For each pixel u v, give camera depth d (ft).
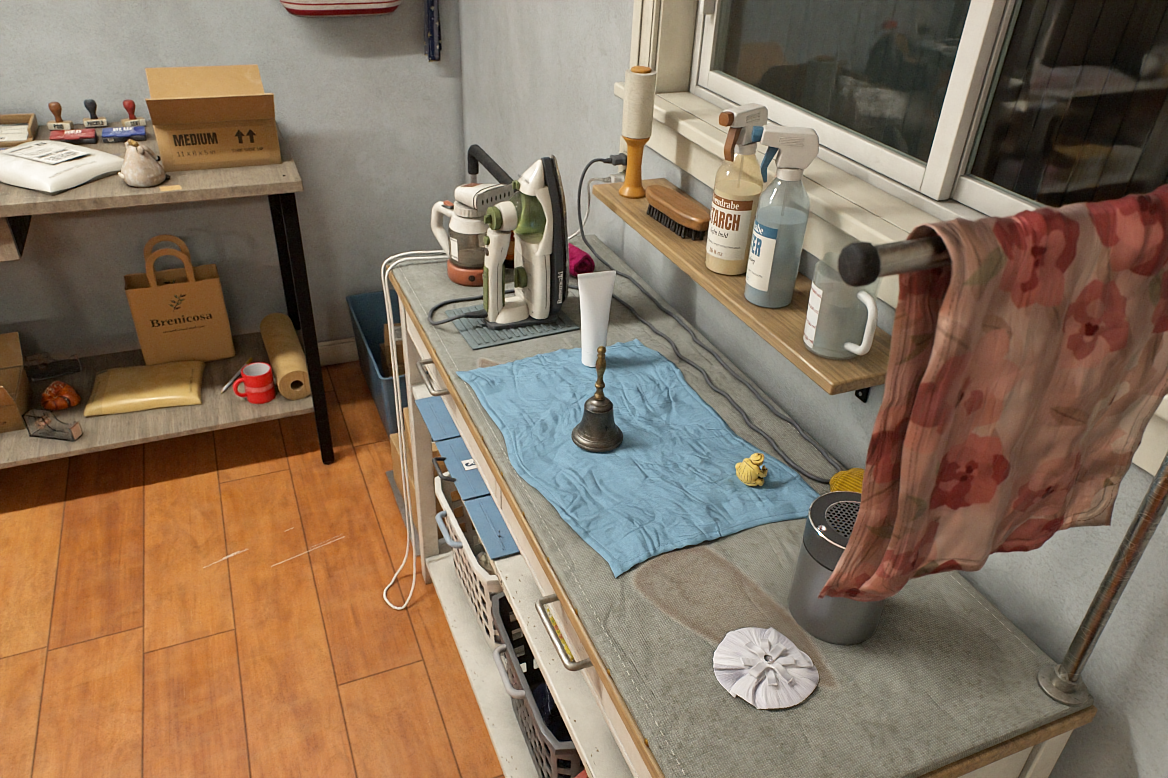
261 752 5.889
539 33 6.817
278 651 6.597
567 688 4.034
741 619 3.216
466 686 6.391
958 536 2.131
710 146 4.548
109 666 6.435
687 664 3.031
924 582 3.421
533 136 7.364
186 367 8.493
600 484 3.838
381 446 8.807
